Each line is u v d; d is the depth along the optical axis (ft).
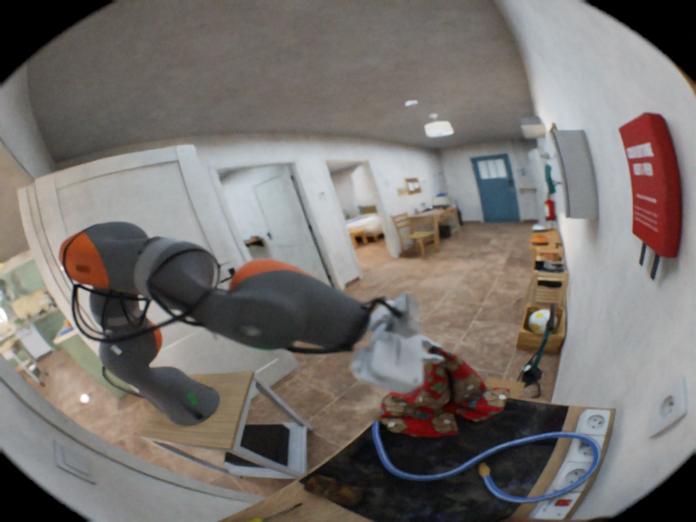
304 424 3.298
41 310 7.310
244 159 6.640
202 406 1.929
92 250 0.867
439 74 3.776
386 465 0.905
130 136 3.603
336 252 9.920
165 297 0.855
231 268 4.321
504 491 0.494
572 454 0.505
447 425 1.149
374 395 4.268
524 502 0.321
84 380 5.062
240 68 2.551
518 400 1.173
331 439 3.236
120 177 2.614
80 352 3.783
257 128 6.307
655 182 0.526
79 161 3.123
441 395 1.200
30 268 6.959
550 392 2.987
